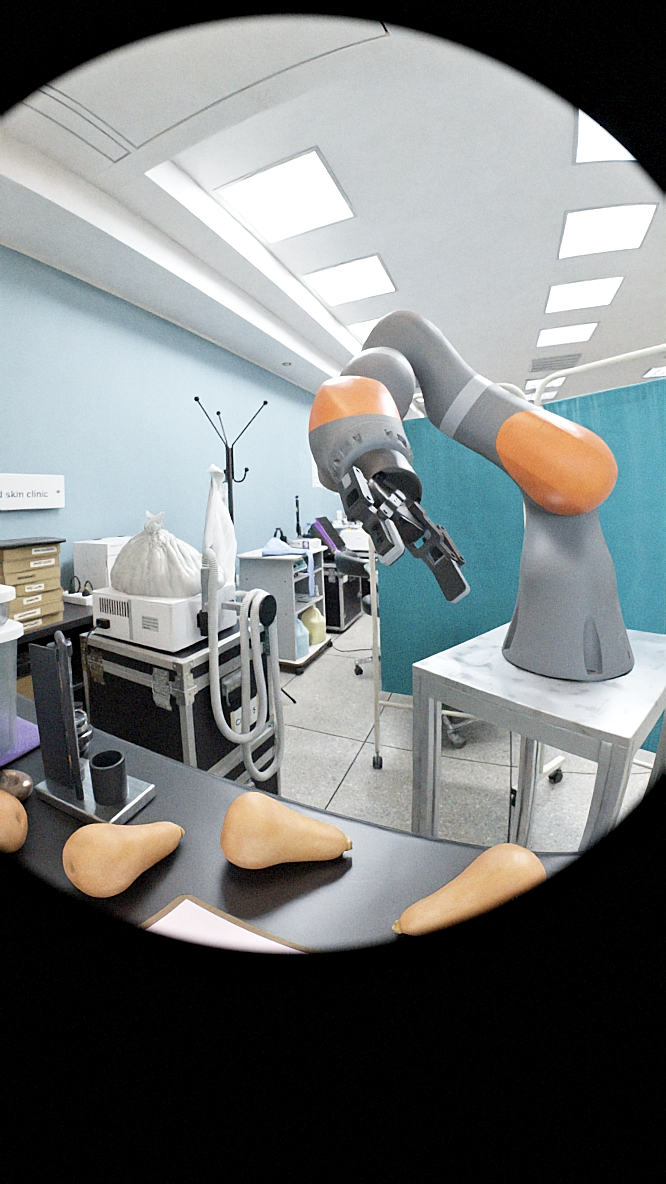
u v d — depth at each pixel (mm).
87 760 475
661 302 3246
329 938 249
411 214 2286
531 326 3980
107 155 1510
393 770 1660
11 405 1752
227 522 2290
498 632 898
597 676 616
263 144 1742
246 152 1787
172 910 275
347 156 1833
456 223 2362
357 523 5095
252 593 1199
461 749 1766
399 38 1029
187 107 1320
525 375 5807
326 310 3543
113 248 1879
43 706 430
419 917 240
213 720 1094
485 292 3272
